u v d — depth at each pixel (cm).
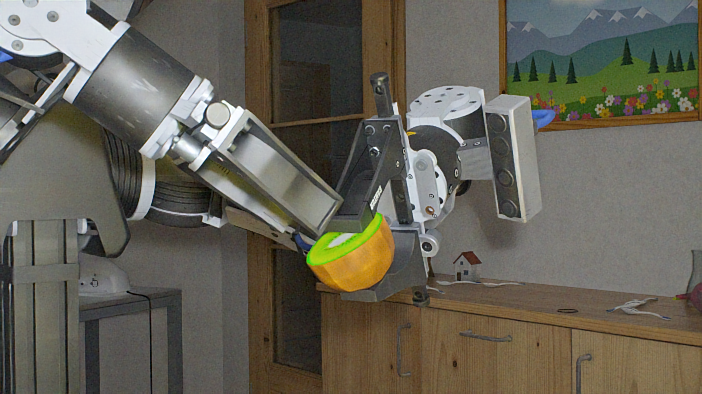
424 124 65.3
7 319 84.1
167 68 49.0
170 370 289.3
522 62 254.2
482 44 268.4
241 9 377.8
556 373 194.4
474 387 214.1
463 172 64.4
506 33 258.6
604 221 234.9
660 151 221.5
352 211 55.1
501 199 64.2
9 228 81.2
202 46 388.8
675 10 215.9
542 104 248.7
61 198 81.8
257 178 46.0
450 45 279.1
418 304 64.6
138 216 89.5
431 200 61.4
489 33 266.0
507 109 60.3
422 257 61.8
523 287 243.0
